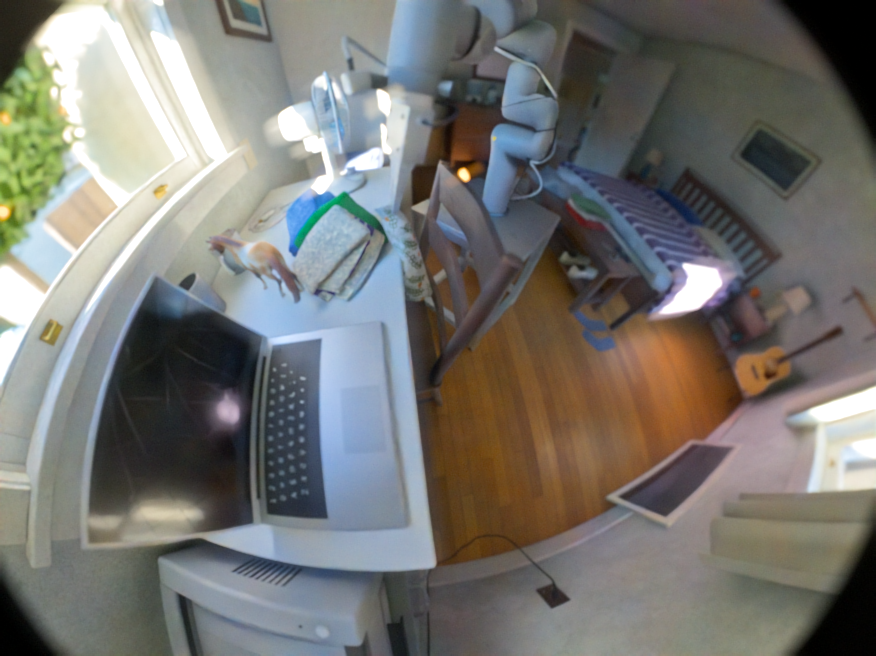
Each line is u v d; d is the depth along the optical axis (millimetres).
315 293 393
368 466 251
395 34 110
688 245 912
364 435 270
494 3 111
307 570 206
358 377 310
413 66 137
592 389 1029
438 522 756
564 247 1380
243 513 182
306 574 194
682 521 346
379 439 268
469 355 1141
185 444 153
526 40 206
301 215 441
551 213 742
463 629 297
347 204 422
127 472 80
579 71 2088
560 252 1348
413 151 223
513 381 1069
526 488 813
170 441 137
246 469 218
